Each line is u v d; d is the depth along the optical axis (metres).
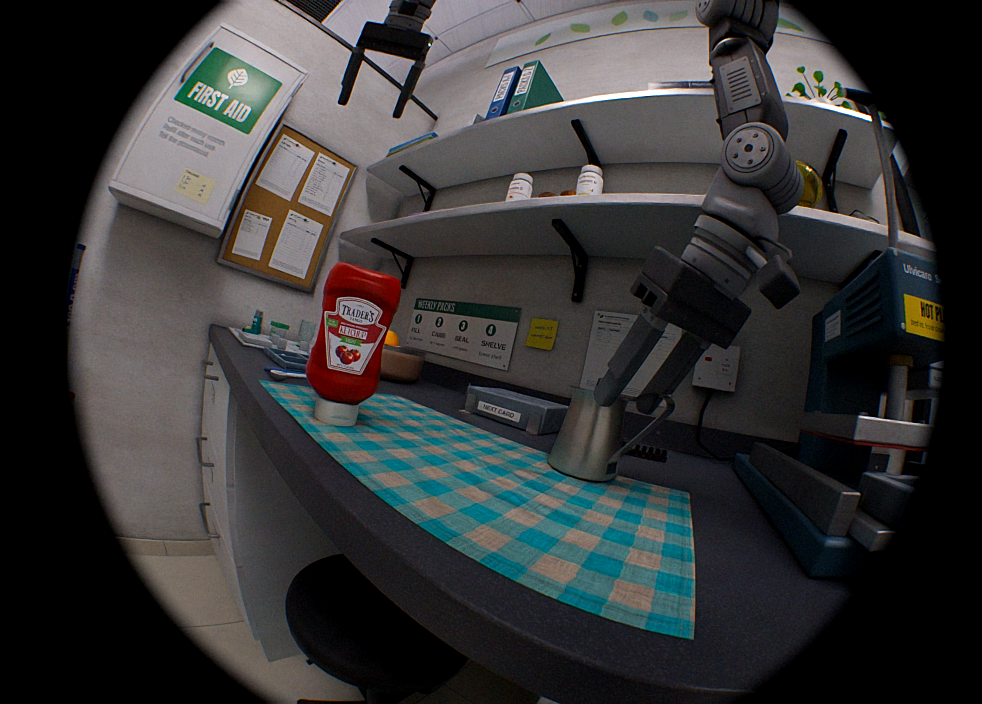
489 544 0.151
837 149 0.327
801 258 0.414
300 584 0.328
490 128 0.739
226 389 0.424
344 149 0.979
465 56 1.399
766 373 0.496
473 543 0.149
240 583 0.366
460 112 1.223
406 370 0.736
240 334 0.599
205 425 0.603
